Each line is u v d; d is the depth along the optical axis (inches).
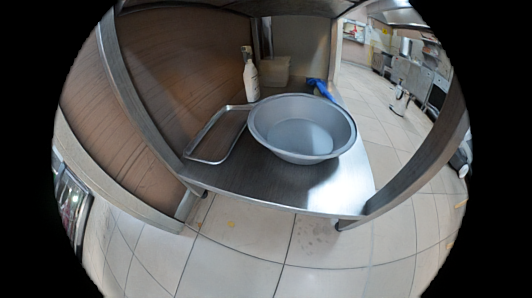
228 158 13.76
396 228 10.45
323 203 9.37
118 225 13.90
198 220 16.62
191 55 12.48
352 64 113.22
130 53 4.74
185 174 12.86
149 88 8.74
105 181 5.08
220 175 12.37
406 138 22.39
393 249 8.51
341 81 53.25
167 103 11.72
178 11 6.46
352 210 8.42
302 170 11.77
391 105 33.09
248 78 18.58
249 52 16.67
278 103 16.07
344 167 11.31
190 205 17.71
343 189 9.83
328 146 13.23
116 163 6.58
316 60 29.16
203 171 12.91
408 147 20.15
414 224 8.97
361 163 11.26
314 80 23.45
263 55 38.33
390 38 53.86
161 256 11.93
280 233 14.76
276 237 14.46
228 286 10.12
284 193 10.48
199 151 15.03
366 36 73.66
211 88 18.87
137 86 7.25
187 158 14.52
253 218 16.53
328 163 11.90
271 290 9.64
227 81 22.74
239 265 12.21
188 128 16.14
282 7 13.39
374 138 23.84
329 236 13.34
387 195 5.76
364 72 84.13
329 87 25.88
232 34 18.85
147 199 10.35
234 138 14.65
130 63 5.33
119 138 6.71
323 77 32.52
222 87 21.73
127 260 9.16
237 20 18.15
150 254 11.69
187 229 15.57
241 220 16.46
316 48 26.25
